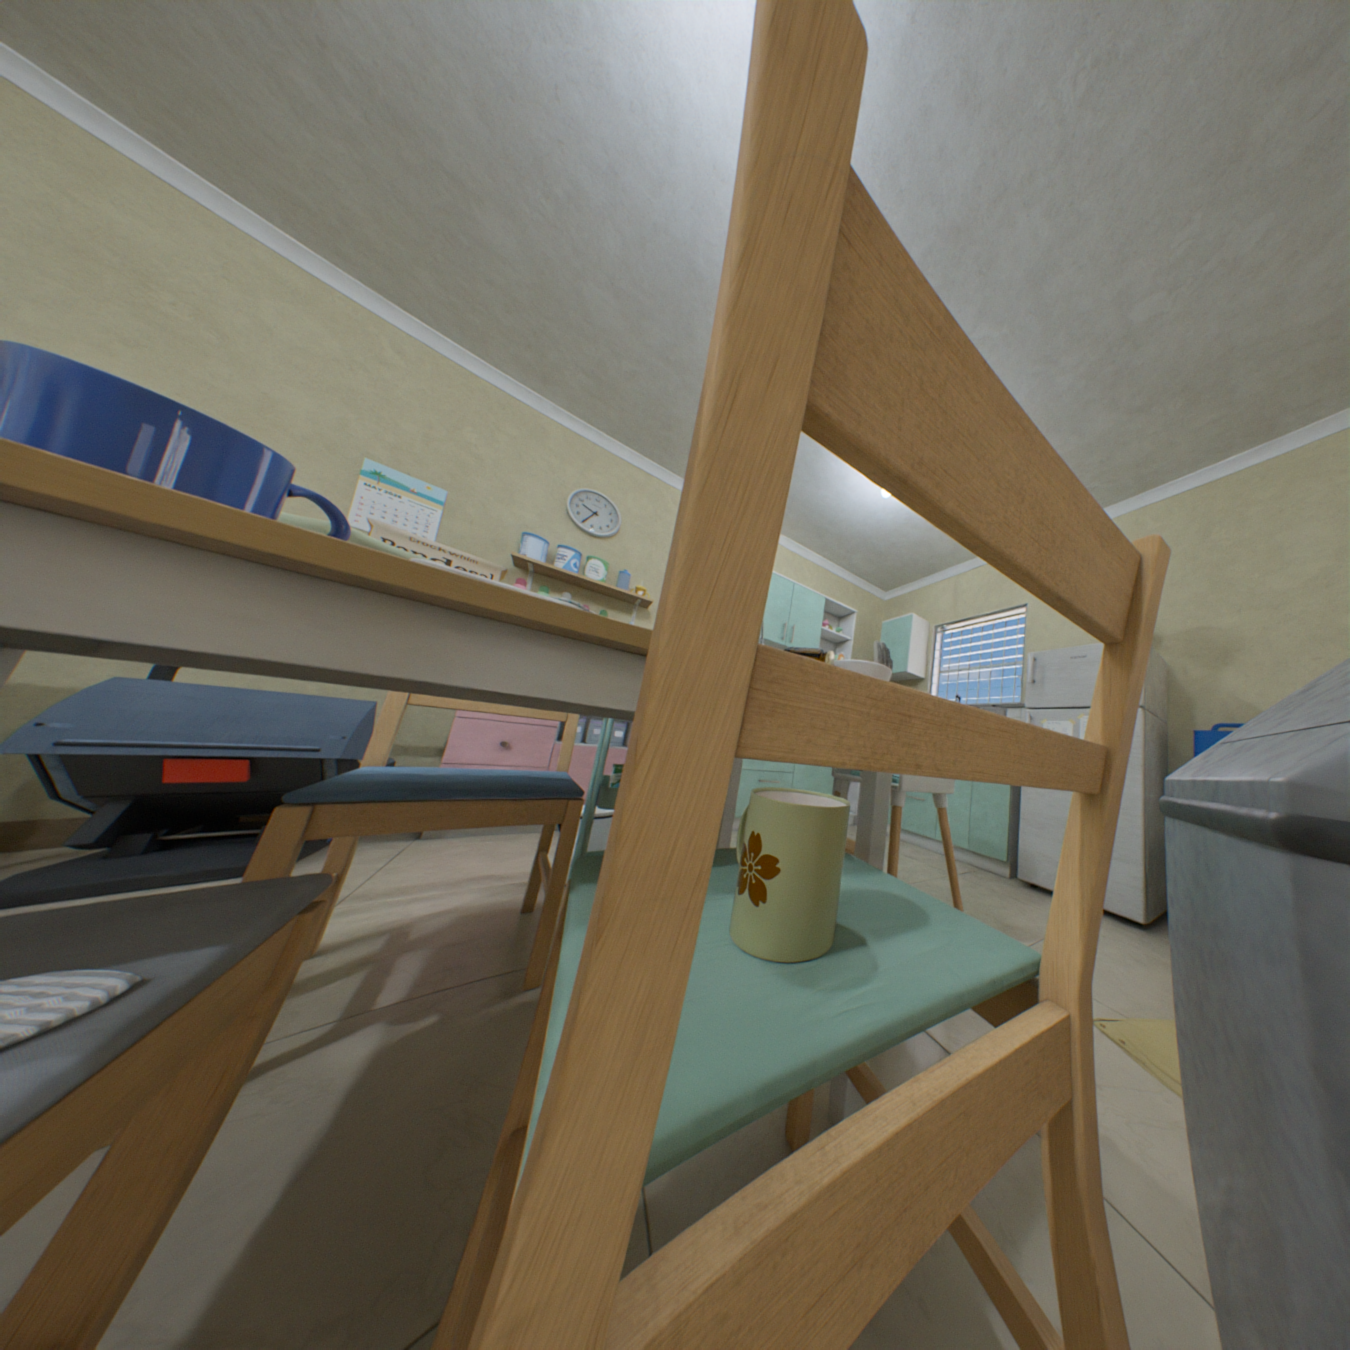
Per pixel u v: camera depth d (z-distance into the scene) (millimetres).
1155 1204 609
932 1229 208
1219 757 465
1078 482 254
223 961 256
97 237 1614
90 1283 313
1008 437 206
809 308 123
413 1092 628
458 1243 477
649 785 109
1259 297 1502
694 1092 176
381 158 1490
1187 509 2251
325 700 1418
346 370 1865
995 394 196
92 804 1253
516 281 1716
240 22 1345
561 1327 113
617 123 1281
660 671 108
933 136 1208
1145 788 1756
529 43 1209
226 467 325
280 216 1732
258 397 1733
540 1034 409
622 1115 115
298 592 290
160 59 1465
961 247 1403
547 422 2299
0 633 581
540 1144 107
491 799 806
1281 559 1938
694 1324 139
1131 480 2301
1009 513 214
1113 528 291
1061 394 1847
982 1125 238
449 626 334
